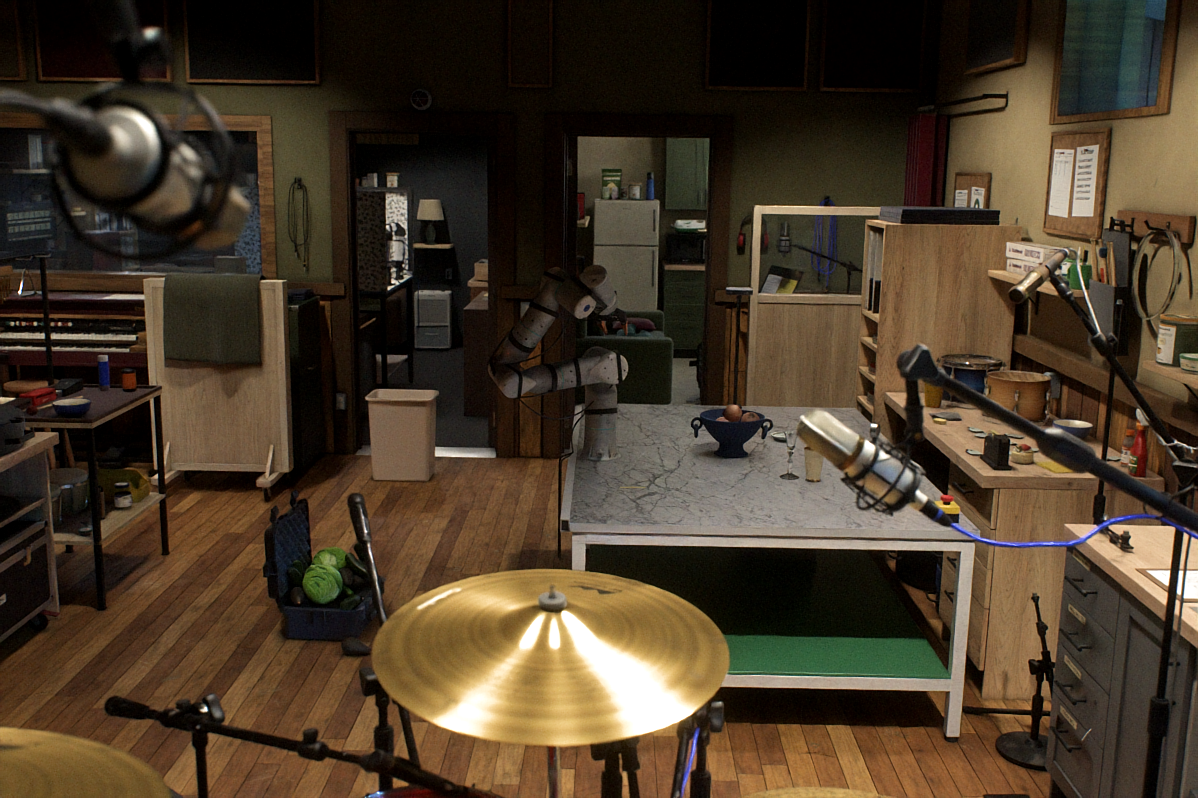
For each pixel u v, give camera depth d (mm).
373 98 7086
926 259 5367
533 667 1486
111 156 624
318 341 7251
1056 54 5062
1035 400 4760
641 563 4824
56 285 7300
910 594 5170
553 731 1381
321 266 7287
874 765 3683
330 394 7436
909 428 1541
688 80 7022
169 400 6469
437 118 7080
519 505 6429
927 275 5381
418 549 5680
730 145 7068
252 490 6644
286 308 6415
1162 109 4070
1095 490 4007
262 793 3468
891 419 5512
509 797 3466
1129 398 4201
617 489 4101
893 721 3978
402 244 9456
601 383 4482
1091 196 4649
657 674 1496
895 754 3754
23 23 7052
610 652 1527
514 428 7449
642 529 3709
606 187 11103
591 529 3712
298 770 3602
